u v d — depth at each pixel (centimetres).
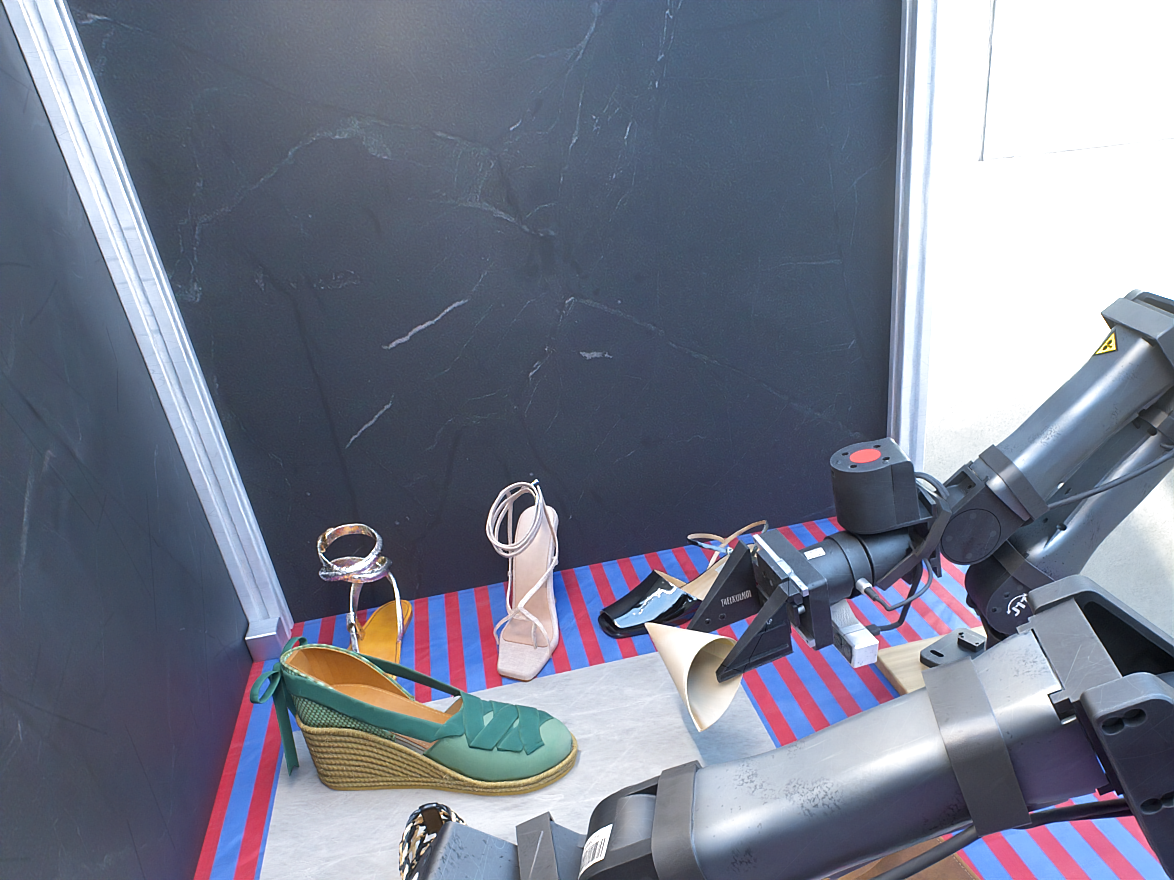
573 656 103.7
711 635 76.3
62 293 76.5
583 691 97.6
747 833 37.9
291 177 91.7
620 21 93.0
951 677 37.5
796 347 115.5
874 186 108.3
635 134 98.5
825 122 103.3
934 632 102.3
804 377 117.8
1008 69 142.3
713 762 86.1
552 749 84.3
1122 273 161.2
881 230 111.2
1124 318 73.5
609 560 123.0
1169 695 31.4
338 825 82.6
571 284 104.2
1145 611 204.4
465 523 114.7
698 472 120.3
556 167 97.9
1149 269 162.2
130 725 72.4
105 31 82.3
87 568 70.7
